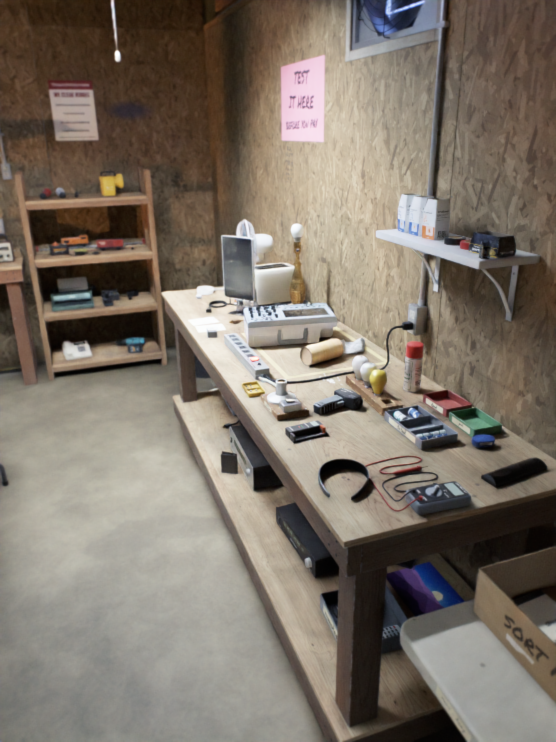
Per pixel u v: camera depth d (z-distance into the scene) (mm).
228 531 2836
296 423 1885
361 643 1530
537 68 1556
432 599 2066
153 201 4787
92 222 4686
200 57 4542
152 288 4916
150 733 1890
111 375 4671
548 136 1553
